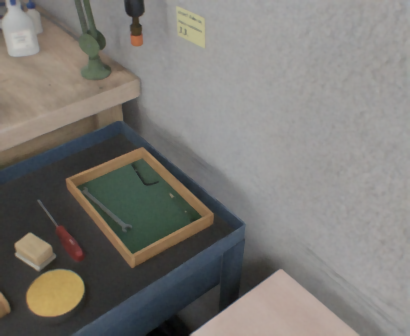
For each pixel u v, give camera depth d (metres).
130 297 0.825
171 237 0.930
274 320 0.904
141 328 0.954
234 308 0.920
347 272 0.941
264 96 0.919
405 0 0.644
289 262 1.071
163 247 0.932
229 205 1.162
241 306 0.924
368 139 0.777
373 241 0.857
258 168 1.020
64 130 1.242
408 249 0.806
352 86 0.760
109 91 1.195
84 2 1.136
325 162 0.868
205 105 1.074
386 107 0.729
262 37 0.863
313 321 0.905
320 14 0.752
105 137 1.186
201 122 1.112
